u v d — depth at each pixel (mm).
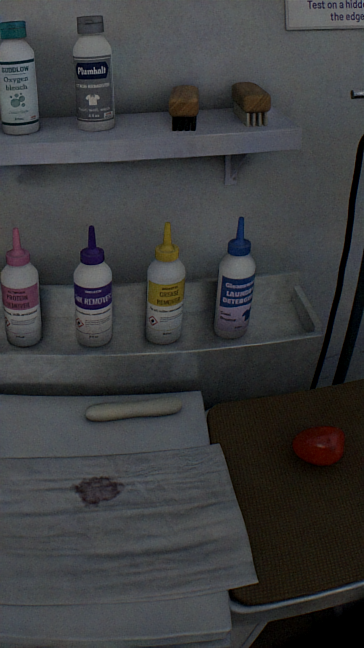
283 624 736
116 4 838
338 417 536
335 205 829
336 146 812
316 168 825
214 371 675
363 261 688
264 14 797
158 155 721
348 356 712
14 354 724
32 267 767
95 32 757
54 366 715
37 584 387
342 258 706
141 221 897
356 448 471
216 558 379
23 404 696
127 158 729
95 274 731
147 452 567
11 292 753
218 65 827
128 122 811
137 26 839
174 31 830
